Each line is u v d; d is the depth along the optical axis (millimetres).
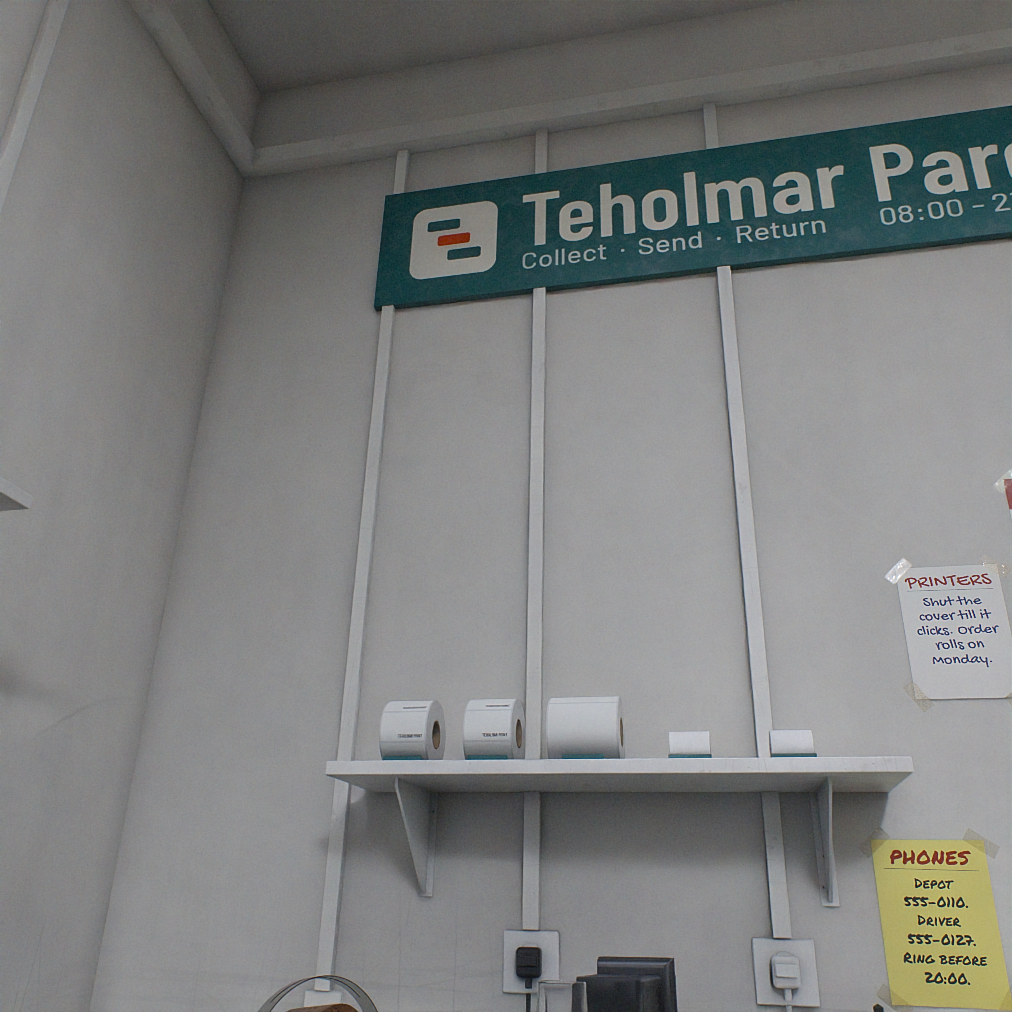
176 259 1864
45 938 1383
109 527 1597
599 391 1726
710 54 2014
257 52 2182
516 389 1768
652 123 1969
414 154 2088
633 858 1381
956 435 1539
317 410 1853
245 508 1794
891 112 1842
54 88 1531
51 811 1413
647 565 1565
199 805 1566
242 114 2190
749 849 1351
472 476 1711
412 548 1677
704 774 1227
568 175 1937
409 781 1371
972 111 1778
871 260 1712
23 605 1384
